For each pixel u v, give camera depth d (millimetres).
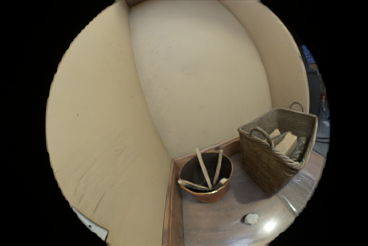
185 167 434
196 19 319
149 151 360
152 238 73
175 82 484
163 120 543
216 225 190
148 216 141
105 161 124
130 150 237
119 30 162
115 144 179
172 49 414
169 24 329
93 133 111
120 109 239
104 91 163
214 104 539
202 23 338
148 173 279
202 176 500
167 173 445
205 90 511
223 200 321
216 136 603
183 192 466
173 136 578
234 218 190
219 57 447
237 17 254
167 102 515
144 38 353
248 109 566
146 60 420
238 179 410
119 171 154
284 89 348
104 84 161
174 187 400
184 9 256
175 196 352
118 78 239
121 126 227
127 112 280
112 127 184
